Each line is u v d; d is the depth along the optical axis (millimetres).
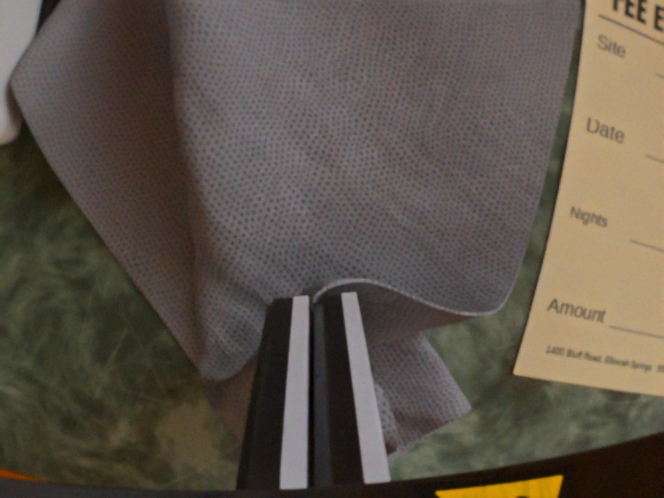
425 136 154
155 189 155
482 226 156
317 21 148
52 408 163
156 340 161
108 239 156
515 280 161
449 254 157
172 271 158
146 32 148
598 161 157
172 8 123
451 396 160
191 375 163
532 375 164
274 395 72
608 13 151
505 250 153
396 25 151
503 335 163
